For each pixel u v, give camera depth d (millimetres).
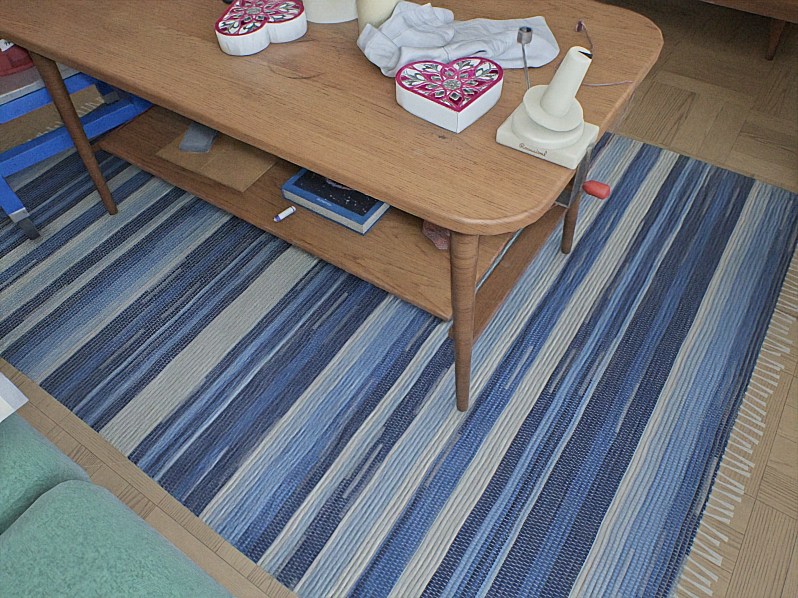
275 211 1086
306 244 1031
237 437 1032
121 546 518
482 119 742
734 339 1114
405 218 1060
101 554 510
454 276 789
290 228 1057
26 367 1143
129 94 1307
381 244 1023
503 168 682
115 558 509
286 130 745
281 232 1052
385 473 980
